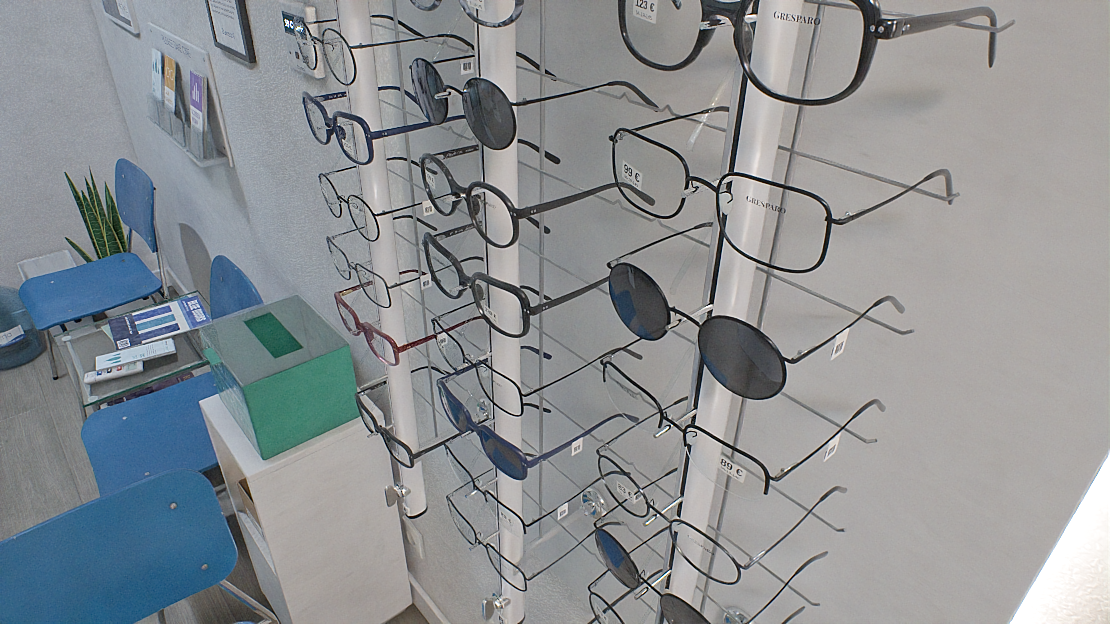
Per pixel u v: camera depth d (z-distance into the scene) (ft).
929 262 1.420
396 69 2.813
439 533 5.220
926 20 0.874
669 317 1.268
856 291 1.570
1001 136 1.241
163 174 8.796
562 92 2.100
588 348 2.440
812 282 1.652
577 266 2.332
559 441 2.808
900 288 1.487
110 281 8.212
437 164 1.715
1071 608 1.724
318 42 2.014
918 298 1.463
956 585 1.620
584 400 2.570
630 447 2.446
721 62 1.640
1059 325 1.270
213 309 6.422
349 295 4.982
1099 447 1.284
